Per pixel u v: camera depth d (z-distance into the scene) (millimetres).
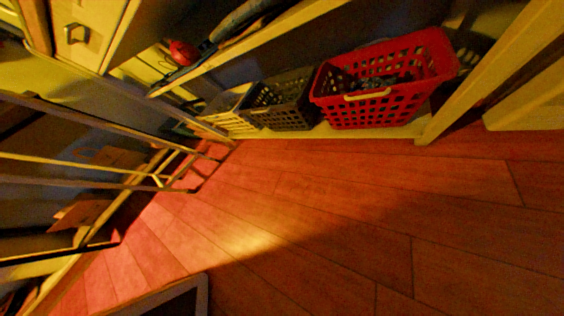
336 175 616
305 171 696
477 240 358
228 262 597
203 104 1375
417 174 493
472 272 334
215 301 532
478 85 266
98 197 1043
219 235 694
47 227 1004
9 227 928
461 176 441
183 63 433
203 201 891
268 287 487
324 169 658
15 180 466
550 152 391
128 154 1237
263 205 686
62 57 483
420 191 462
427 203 438
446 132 530
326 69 587
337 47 584
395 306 353
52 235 1009
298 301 434
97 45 389
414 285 359
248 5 255
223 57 336
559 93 273
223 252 633
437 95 631
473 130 497
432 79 303
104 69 503
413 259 385
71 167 1102
